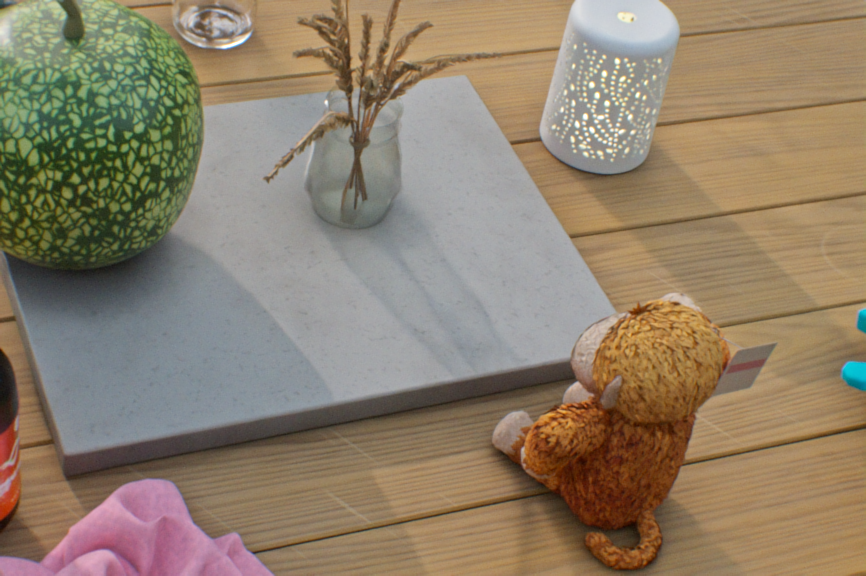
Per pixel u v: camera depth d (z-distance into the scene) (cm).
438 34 169.0
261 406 126.9
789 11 181.3
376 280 138.5
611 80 149.9
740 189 158.2
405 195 146.6
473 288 139.4
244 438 127.0
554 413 118.5
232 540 118.8
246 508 123.0
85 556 113.2
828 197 159.4
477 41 169.1
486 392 134.1
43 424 125.9
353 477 126.5
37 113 121.0
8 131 121.1
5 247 127.7
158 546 117.0
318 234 141.4
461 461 129.2
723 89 169.3
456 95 157.9
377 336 133.9
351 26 167.8
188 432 124.2
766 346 123.2
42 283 132.7
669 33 150.0
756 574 125.5
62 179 122.2
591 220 151.8
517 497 127.7
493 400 134.2
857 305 148.7
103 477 123.1
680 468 132.0
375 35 167.3
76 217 124.2
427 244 142.5
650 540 124.8
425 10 171.6
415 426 131.1
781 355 142.7
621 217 152.7
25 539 118.3
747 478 132.2
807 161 162.8
